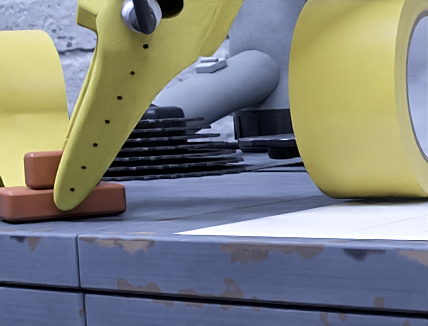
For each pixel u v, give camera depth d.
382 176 0.387
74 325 0.359
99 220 0.394
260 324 0.316
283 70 0.882
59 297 0.362
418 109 0.432
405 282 0.287
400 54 0.375
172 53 0.359
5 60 0.502
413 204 0.392
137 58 0.358
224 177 0.602
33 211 0.394
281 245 0.309
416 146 0.385
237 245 0.317
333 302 0.300
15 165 0.479
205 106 0.819
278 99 0.883
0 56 0.503
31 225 0.387
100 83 0.364
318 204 0.414
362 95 0.374
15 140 0.491
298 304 0.308
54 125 0.501
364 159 0.383
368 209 0.383
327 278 0.301
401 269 0.288
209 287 0.324
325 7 0.393
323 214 0.374
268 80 0.872
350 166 0.387
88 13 0.399
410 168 0.379
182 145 0.634
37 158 0.394
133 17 0.329
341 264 0.298
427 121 0.429
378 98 0.372
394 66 0.370
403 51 0.377
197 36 0.358
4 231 0.374
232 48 0.905
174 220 0.381
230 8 0.373
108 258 0.346
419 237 0.298
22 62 0.504
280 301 0.311
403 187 0.390
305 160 0.392
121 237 0.343
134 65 0.359
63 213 0.398
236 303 0.321
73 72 1.219
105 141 0.376
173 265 0.332
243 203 0.435
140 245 0.338
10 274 0.373
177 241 0.330
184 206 0.434
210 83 0.832
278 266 0.310
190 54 0.359
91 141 0.376
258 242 0.314
